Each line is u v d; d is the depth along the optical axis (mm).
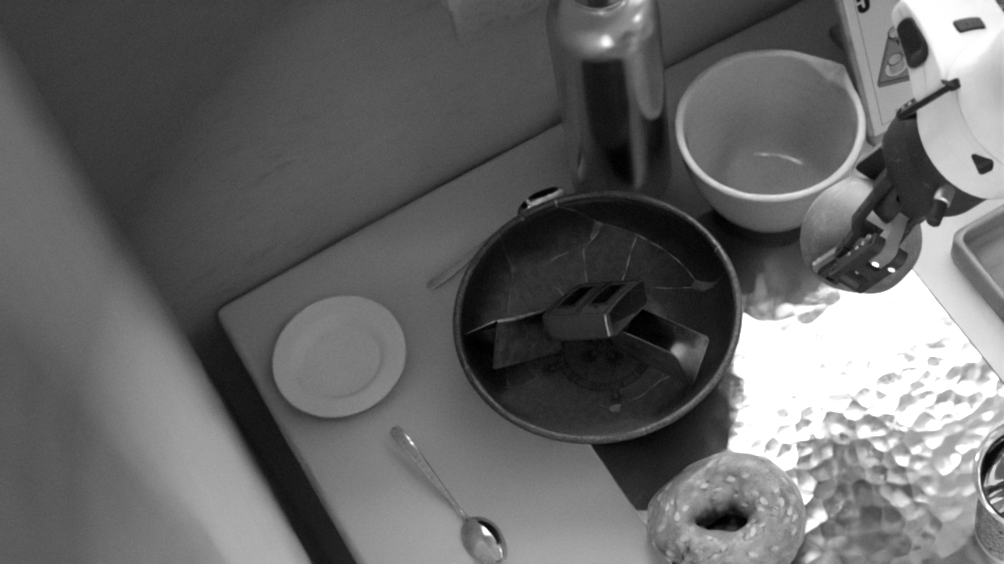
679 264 1290
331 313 1298
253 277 1324
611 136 1245
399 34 1190
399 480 1255
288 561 919
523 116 1364
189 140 1147
